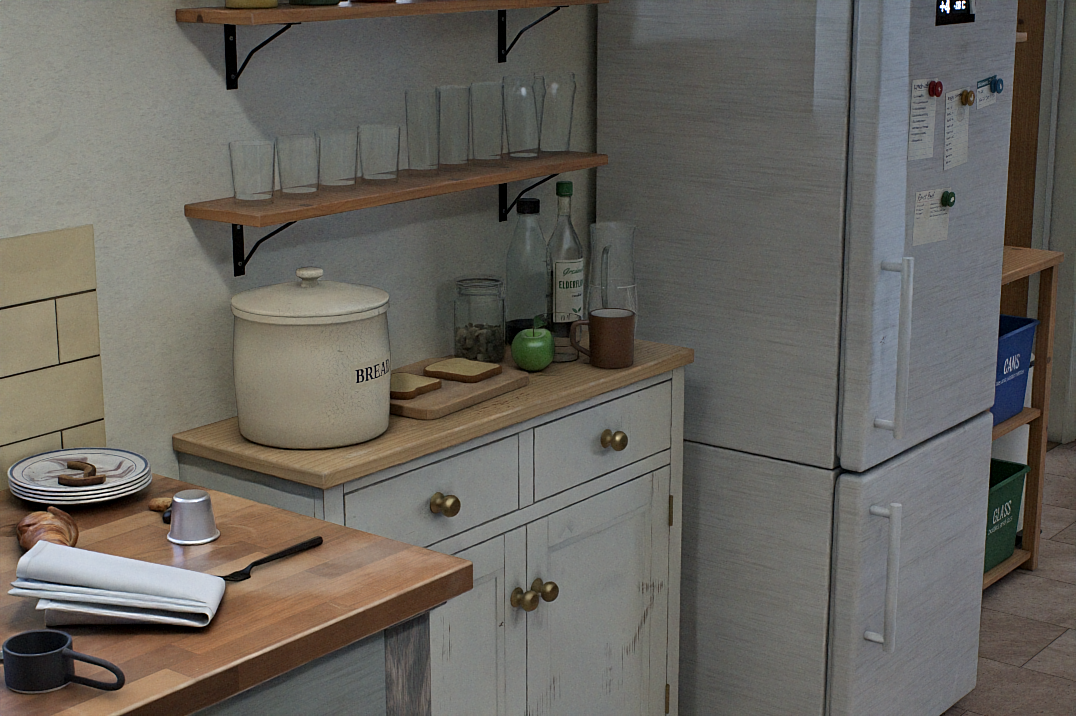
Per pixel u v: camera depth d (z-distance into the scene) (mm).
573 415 3161
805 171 3318
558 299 3475
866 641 3487
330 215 3070
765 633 3569
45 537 2297
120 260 2724
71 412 2684
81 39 2607
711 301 3499
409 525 2849
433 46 3215
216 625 2106
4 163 2533
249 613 2143
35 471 2590
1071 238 5826
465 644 3023
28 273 2585
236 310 2762
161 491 2599
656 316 3586
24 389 2609
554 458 3135
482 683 3077
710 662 3666
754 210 3401
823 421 3395
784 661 3553
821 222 3317
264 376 2741
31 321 2601
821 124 3279
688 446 3598
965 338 3649
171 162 2775
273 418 2755
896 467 3479
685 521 3638
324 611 2150
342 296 2770
